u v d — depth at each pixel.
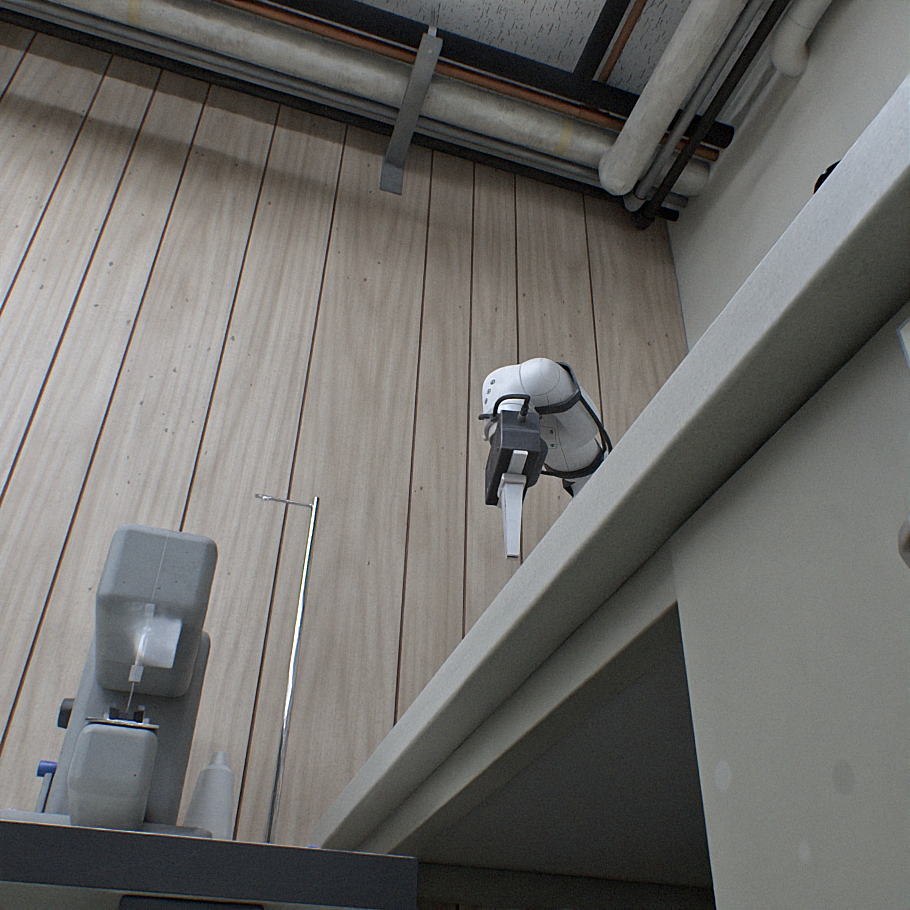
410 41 1.861
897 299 0.361
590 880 1.223
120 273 1.637
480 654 0.661
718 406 0.417
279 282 1.750
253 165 1.907
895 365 0.352
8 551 1.298
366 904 0.678
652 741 0.785
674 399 0.448
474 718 0.746
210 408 1.542
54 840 0.636
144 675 0.954
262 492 1.485
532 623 0.601
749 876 0.375
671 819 0.987
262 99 2.036
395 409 1.671
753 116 1.967
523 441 1.198
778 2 1.720
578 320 1.972
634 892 1.234
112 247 1.664
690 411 0.429
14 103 1.783
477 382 1.775
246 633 1.346
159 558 0.867
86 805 0.770
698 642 0.448
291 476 1.522
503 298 1.933
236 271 1.730
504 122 1.994
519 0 1.897
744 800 0.388
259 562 1.415
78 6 1.805
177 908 0.644
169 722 1.000
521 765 0.715
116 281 1.625
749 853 0.378
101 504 1.383
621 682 0.577
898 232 0.334
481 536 1.578
